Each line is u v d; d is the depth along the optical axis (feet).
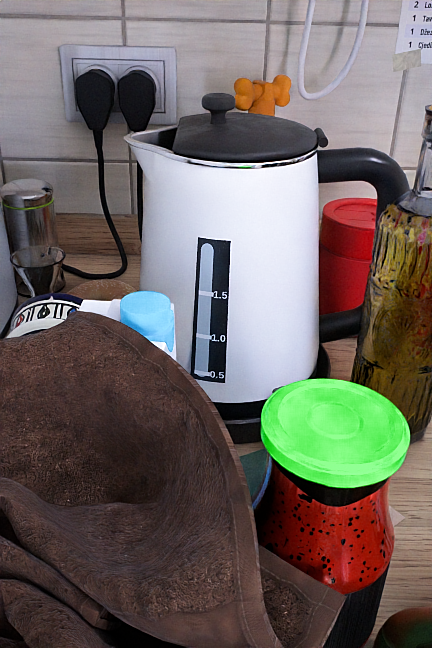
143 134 1.515
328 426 0.910
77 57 2.180
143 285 1.591
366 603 0.983
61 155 2.392
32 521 0.987
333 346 1.988
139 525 1.097
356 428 0.908
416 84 2.245
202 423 0.994
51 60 2.218
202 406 0.997
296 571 0.920
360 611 0.985
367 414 0.939
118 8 2.130
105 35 2.175
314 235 1.501
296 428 0.907
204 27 2.158
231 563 0.818
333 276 1.932
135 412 1.097
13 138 2.361
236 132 1.383
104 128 2.201
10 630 0.943
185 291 1.458
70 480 1.209
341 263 1.893
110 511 1.146
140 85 2.117
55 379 1.161
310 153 1.388
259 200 1.347
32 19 2.153
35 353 1.159
